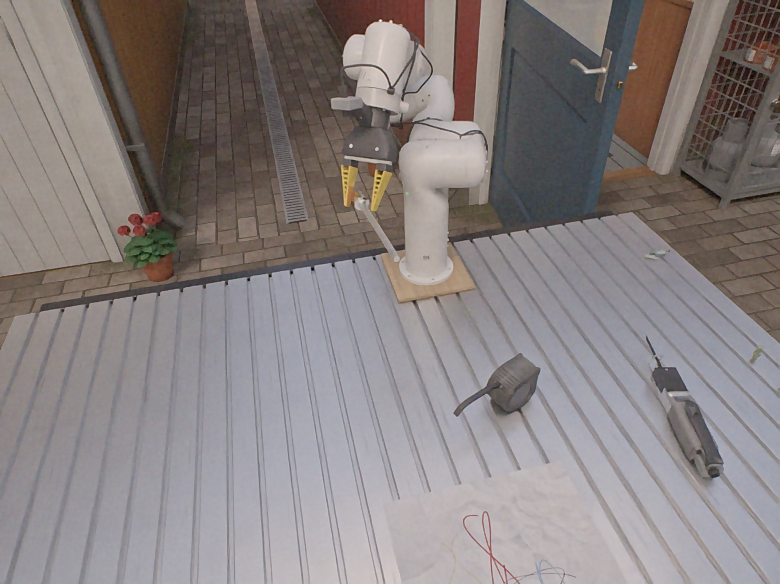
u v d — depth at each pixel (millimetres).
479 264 1319
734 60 2721
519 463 905
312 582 772
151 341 1161
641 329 1134
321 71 4840
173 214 2820
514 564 783
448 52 2510
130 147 2539
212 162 3556
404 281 1259
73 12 2161
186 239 2884
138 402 1028
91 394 1062
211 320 1195
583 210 1919
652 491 862
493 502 854
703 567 774
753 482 869
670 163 3209
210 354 1116
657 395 1013
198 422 997
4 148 2322
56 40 2126
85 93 2259
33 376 1086
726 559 782
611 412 983
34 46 2122
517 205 2606
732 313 1163
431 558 792
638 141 3464
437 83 1291
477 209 3025
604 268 1296
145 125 3061
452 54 2520
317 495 872
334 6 5025
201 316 1209
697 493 857
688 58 2881
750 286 2462
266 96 4410
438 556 794
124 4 3122
